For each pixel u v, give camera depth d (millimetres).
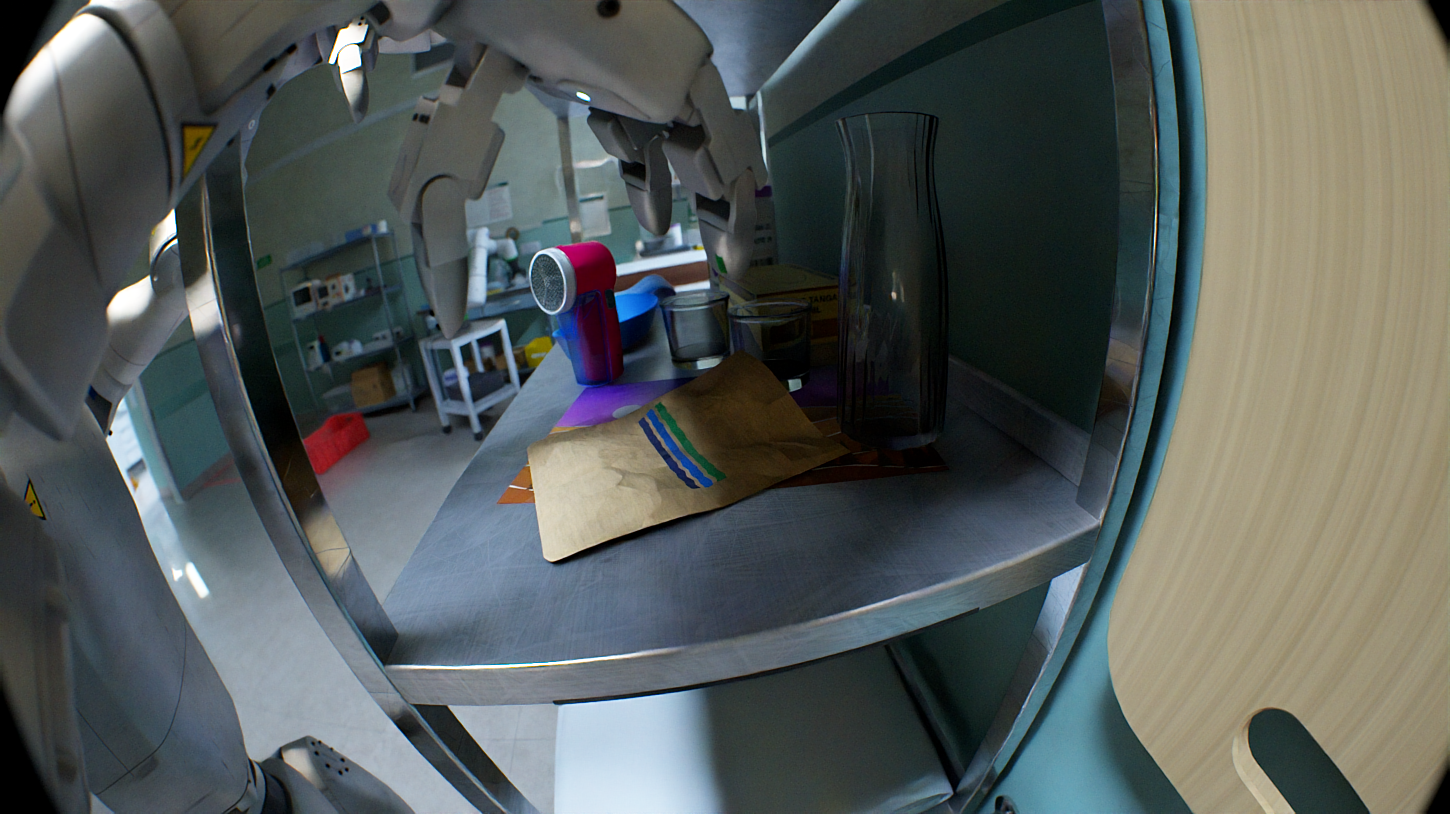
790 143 791
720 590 205
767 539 235
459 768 189
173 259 152
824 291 517
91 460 85
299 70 180
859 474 280
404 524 1900
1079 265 244
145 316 149
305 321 3235
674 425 345
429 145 103
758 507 262
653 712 526
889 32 387
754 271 672
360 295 2987
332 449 2563
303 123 2588
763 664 185
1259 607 93
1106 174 203
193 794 79
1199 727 109
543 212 3434
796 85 694
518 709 1055
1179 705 124
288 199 2797
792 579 207
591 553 235
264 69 53
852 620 185
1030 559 196
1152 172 137
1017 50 237
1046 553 198
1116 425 187
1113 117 183
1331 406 67
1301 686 64
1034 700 264
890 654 566
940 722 495
